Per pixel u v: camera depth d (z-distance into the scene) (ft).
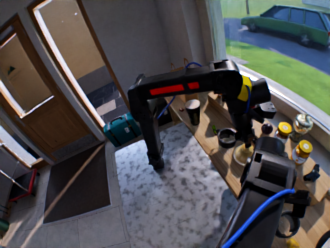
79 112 5.912
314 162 1.349
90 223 4.082
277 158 0.502
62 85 4.969
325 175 1.152
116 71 5.540
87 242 3.538
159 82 1.110
